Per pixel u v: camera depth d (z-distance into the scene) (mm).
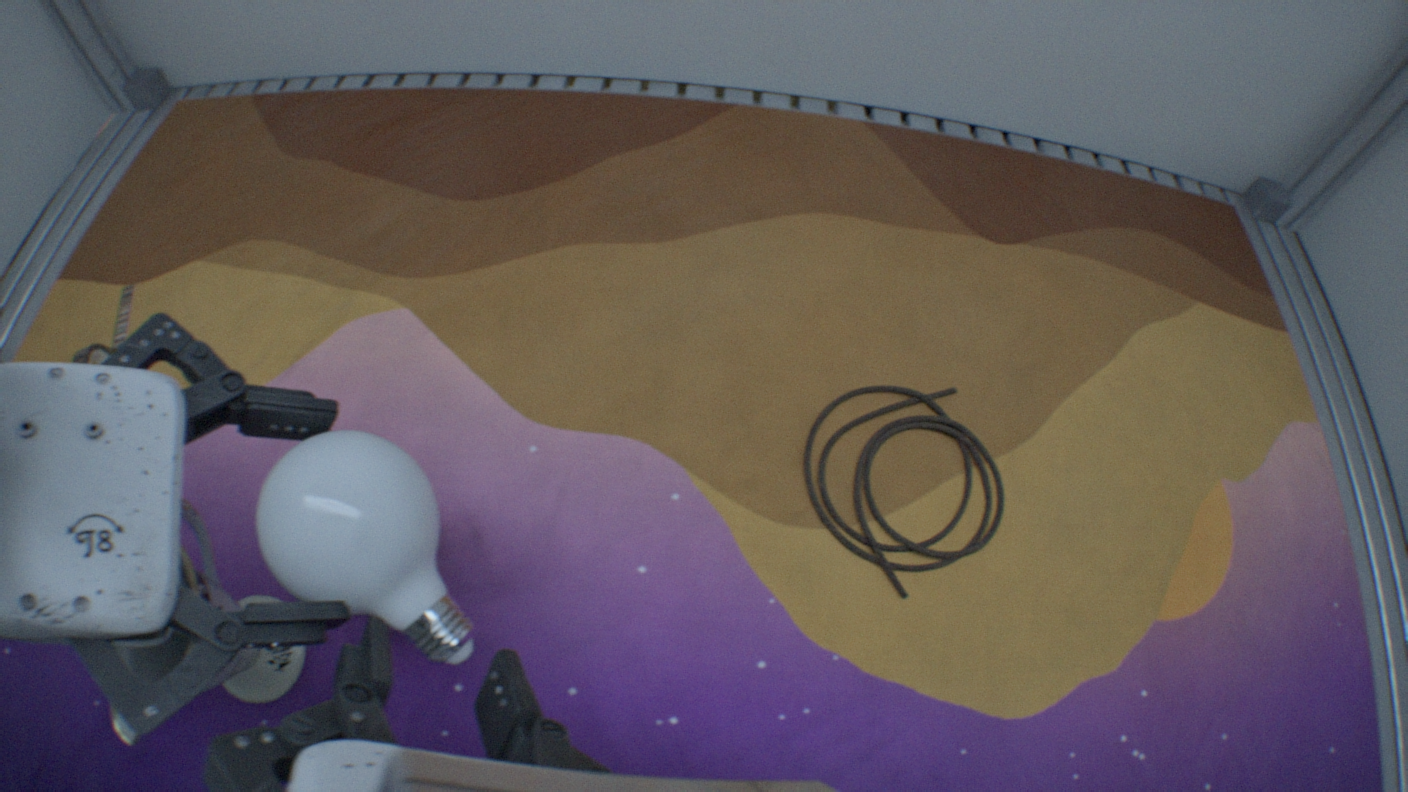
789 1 502
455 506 393
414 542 241
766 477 411
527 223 502
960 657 360
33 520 147
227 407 226
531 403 429
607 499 401
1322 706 332
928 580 383
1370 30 368
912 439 427
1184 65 472
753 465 415
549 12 531
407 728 329
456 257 484
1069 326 479
